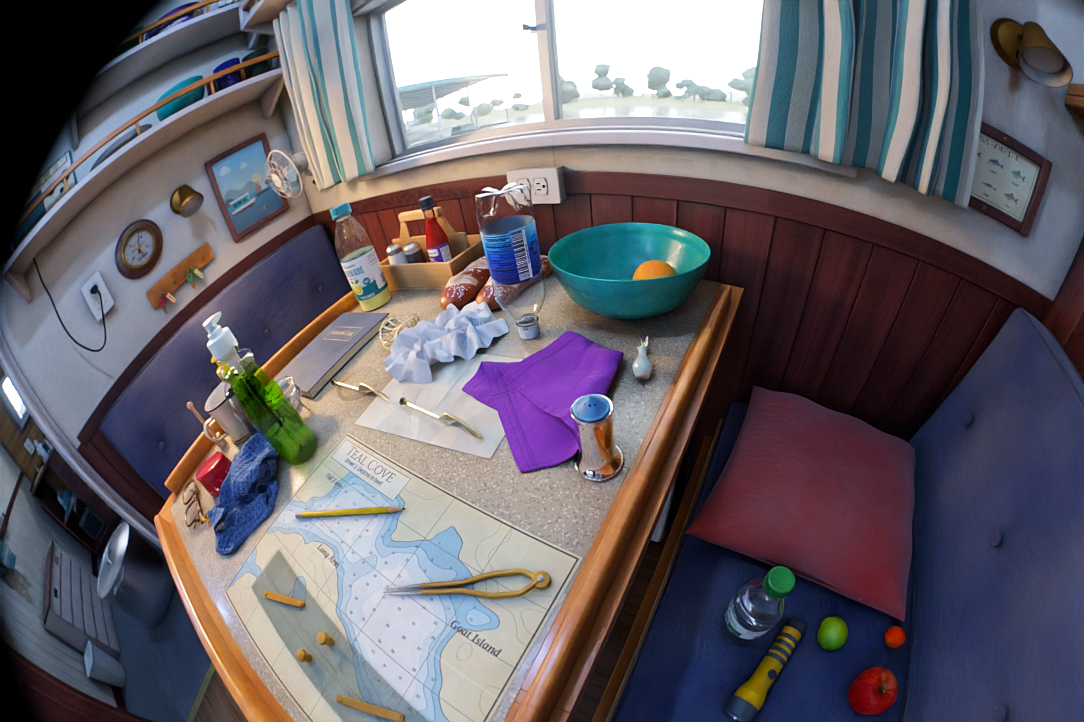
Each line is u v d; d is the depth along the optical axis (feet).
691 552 1.986
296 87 1.225
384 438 1.384
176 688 2.042
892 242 1.500
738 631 1.438
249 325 2.346
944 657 1.194
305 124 1.512
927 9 0.436
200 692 2.156
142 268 1.119
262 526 1.112
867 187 1.369
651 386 1.512
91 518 2.627
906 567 1.532
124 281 1.004
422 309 2.044
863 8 0.547
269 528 1.106
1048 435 0.961
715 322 1.625
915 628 1.514
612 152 1.733
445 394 1.525
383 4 1.047
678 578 1.899
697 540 2.029
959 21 0.417
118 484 1.339
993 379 1.426
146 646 2.199
